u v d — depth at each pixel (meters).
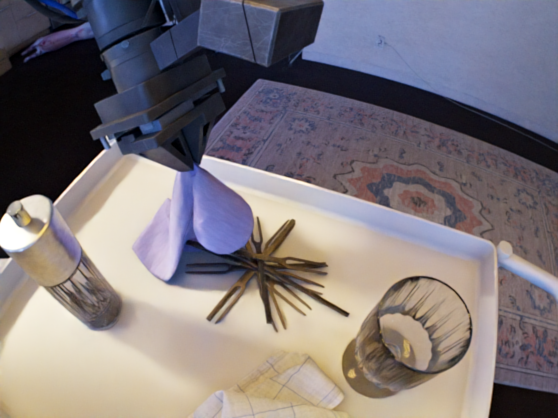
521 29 1.585
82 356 0.294
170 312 0.335
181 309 0.338
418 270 0.373
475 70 1.992
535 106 1.930
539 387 0.898
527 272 0.318
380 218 0.397
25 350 0.287
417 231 0.388
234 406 0.243
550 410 0.829
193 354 0.307
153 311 0.335
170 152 0.247
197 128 0.253
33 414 0.242
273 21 0.136
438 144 1.829
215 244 0.311
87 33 3.034
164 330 0.322
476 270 0.371
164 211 0.404
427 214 1.469
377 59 2.284
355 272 0.372
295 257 0.384
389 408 0.271
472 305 0.340
